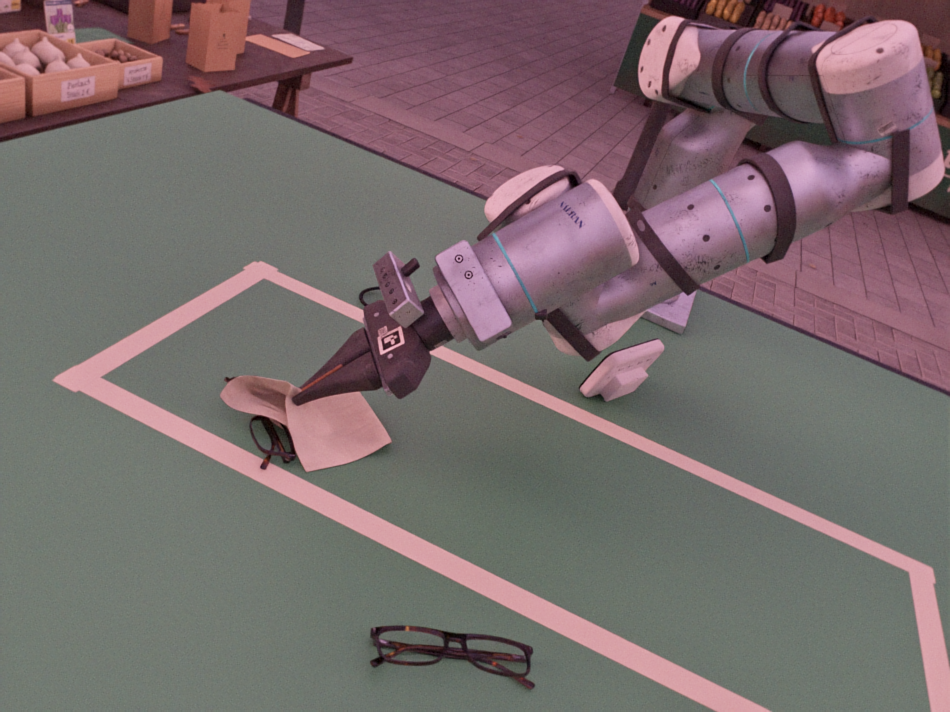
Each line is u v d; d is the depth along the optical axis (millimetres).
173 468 771
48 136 1282
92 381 838
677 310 1368
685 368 1240
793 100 952
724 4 6767
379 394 963
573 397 1080
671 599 815
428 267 1277
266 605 673
